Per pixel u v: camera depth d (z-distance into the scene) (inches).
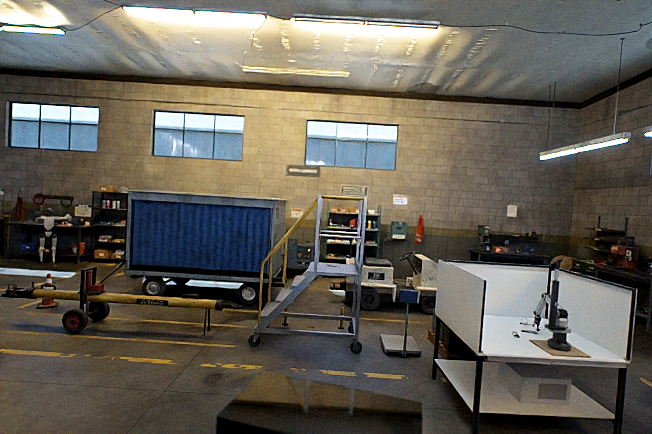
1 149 371.96
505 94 350.77
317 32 260.57
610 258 295.34
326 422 82.10
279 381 99.40
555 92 340.26
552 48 263.22
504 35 249.34
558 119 365.57
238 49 294.20
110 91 369.00
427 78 327.93
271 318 176.98
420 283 257.48
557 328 118.04
